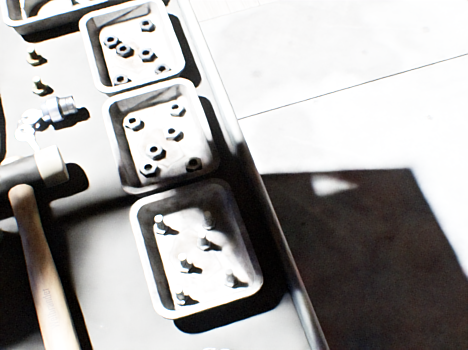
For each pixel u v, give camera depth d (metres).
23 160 0.742
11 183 0.733
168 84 0.799
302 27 1.999
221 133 0.789
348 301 1.545
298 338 0.655
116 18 0.880
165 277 0.694
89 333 0.672
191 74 0.839
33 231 0.707
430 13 1.995
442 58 1.901
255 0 2.073
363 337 1.498
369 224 1.644
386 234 1.627
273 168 1.748
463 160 1.720
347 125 1.802
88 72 0.853
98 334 0.671
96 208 0.748
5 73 0.863
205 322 0.670
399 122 1.796
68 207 0.751
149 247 0.707
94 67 0.822
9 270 0.715
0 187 0.732
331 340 1.500
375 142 1.768
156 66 0.834
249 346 0.654
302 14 2.027
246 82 1.904
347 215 1.662
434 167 1.715
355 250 1.611
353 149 1.761
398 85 1.861
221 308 0.677
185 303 0.675
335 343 1.496
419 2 2.021
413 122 1.793
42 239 0.704
